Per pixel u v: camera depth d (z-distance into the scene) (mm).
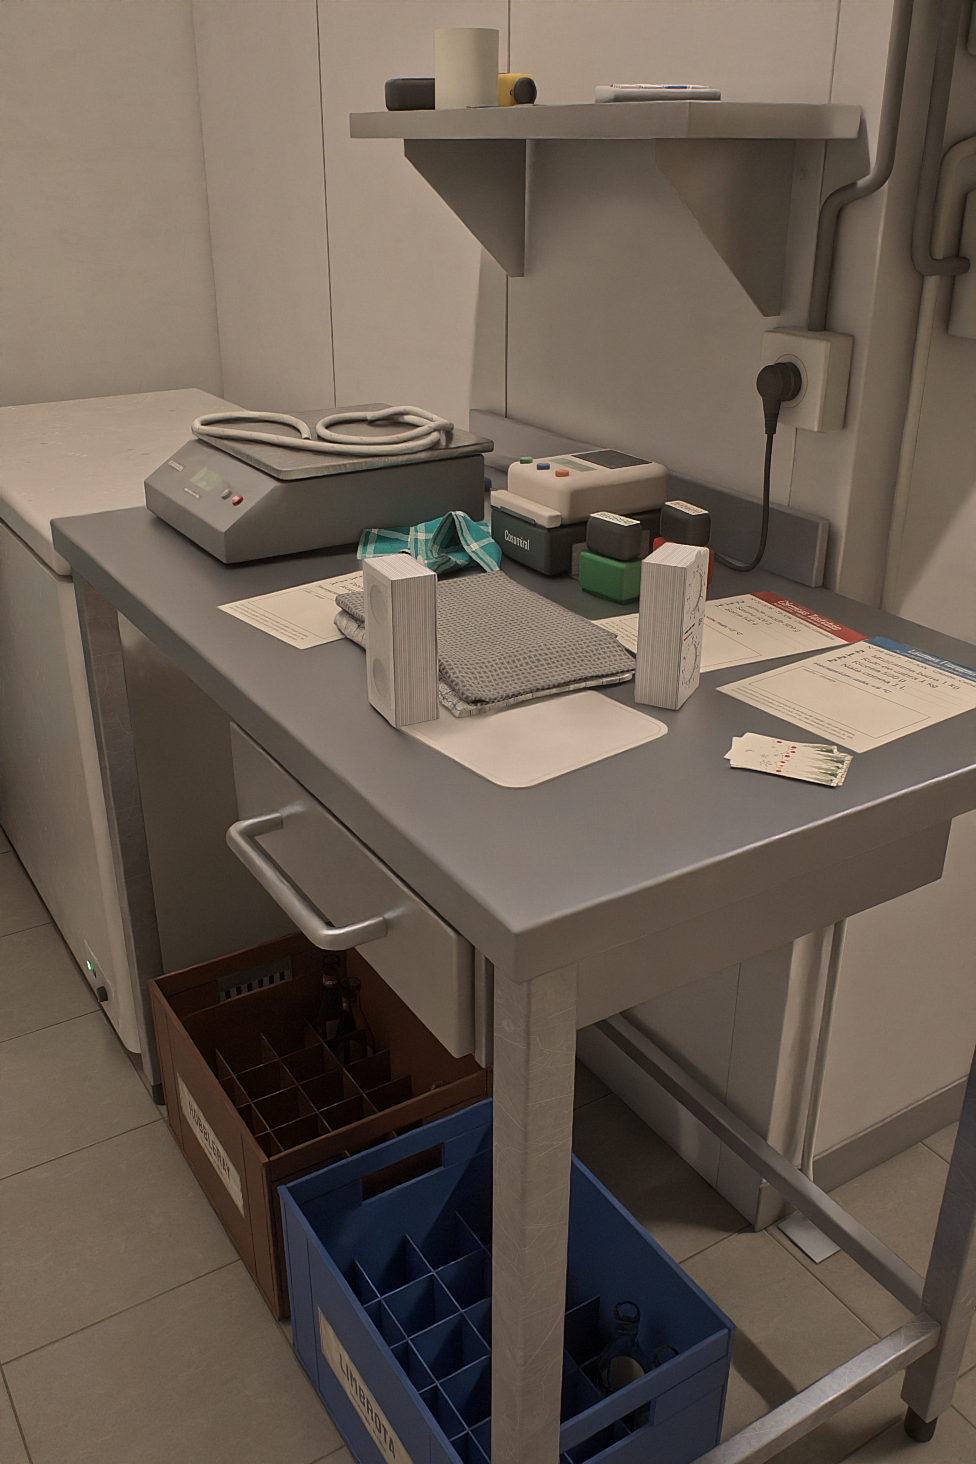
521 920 729
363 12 1799
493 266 1665
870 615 1198
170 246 2453
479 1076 1536
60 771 1853
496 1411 954
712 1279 1573
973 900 1636
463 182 1513
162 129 2368
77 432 2089
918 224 1127
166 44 2318
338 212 1999
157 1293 1551
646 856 794
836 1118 1652
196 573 1311
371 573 945
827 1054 1546
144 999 1764
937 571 1349
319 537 1362
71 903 2028
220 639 1138
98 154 2325
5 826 2483
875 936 1543
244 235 2333
